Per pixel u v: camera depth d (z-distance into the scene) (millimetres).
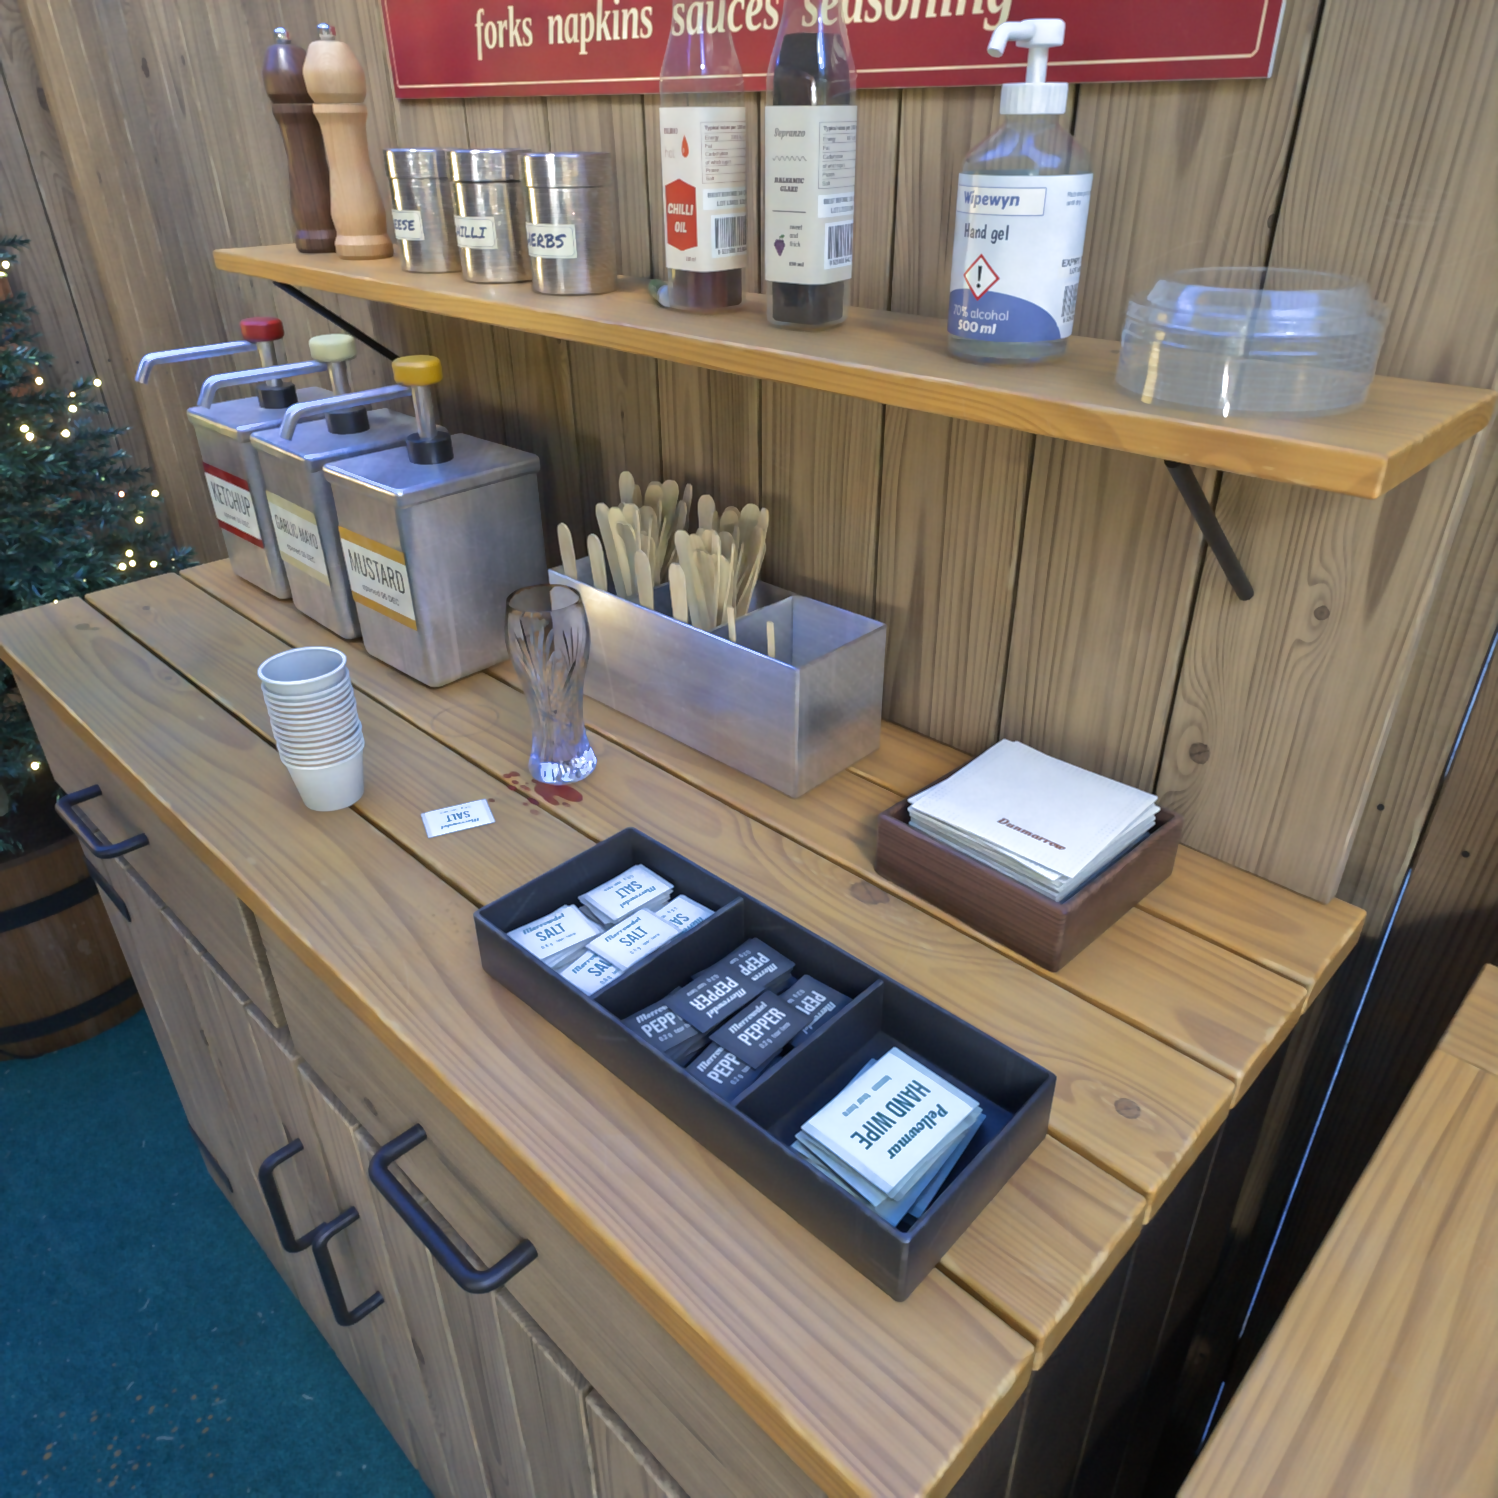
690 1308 491
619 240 975
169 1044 1372
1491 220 540
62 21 1843
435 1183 725
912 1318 486
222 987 994
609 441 1091
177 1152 1681
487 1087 603
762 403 926
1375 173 566
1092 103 650
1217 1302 1053
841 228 707
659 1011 619
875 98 748
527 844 803
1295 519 656
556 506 1200
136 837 979
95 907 1780
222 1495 1265
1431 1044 805
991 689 866
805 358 659
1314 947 699
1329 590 657
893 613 909
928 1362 469
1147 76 620
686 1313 490
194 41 1552
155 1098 1773
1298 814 723
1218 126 608
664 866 729
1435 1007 792
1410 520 613
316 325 1610
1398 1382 452
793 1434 451
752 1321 486
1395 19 537
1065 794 743
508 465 987
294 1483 1275
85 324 2188
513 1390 787
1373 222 574
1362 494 470
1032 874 682
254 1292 1481
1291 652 687
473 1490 1027
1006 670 856
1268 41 573
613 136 934
